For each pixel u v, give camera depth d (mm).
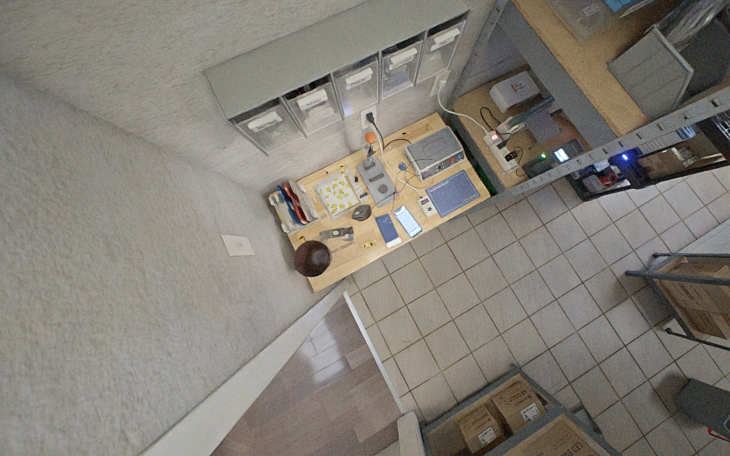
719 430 1491
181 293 399
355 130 909
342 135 894
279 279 764
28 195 274
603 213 1927
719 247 1678
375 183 1031
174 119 496
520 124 996
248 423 1612
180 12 347
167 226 442
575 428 1189
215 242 552
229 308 487
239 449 1583
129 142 458
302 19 442
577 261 1851
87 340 259
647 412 1660
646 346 1741
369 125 880
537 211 1921
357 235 1005
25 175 280
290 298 770
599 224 1909
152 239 398
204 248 507
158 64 393
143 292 341
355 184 1046
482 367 1699
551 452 1093
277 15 415
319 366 1684
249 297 568
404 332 1735
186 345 361
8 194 258
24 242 251
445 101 1073
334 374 1676
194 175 609
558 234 1888
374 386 1665
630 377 1701
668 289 1640
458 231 1881
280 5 403
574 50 571
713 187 1983
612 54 571
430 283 1803
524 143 1050
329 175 1054
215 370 386
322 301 1006
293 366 1682
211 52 416
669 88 486
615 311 1784
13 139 287
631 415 1655
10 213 252
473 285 1805
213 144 613
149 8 328
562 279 1823
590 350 1731
